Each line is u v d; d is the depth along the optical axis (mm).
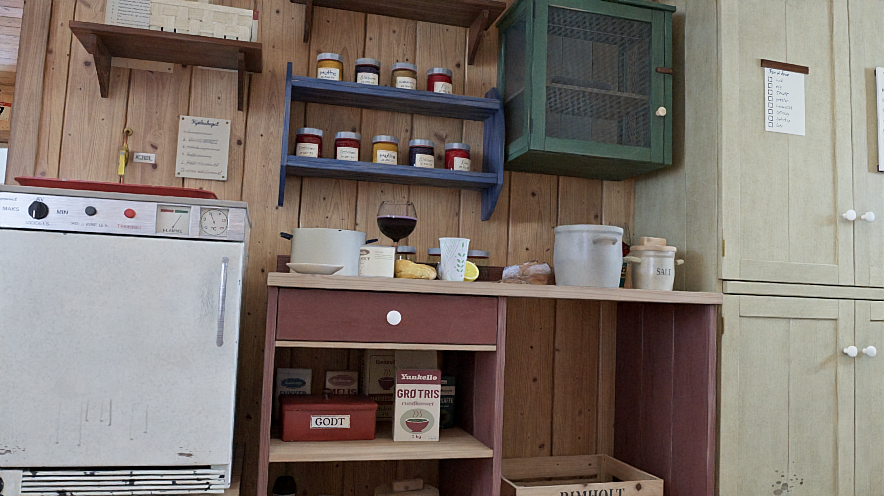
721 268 1903
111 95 1954
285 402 1674
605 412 2297
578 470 2133
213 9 1847
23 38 1886
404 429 1714
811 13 2066
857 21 2105
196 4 1834
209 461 1396
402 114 2184
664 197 2199
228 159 2029
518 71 2092
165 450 1375
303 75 2112
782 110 2003
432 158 2080
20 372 1315
